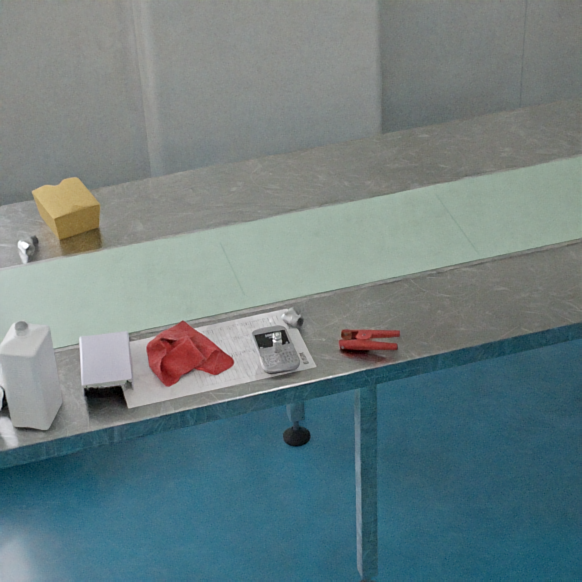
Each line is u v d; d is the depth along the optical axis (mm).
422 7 4298
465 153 3364
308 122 4185
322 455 3689
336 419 3798
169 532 3494
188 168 4157
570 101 3539
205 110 4066
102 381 2682
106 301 2954
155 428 2681
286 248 3079
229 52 3986
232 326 2872
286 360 2755
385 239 3091
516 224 3115
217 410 2700
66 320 2908
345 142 3428
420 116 4515
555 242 3054
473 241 3070
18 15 3955
